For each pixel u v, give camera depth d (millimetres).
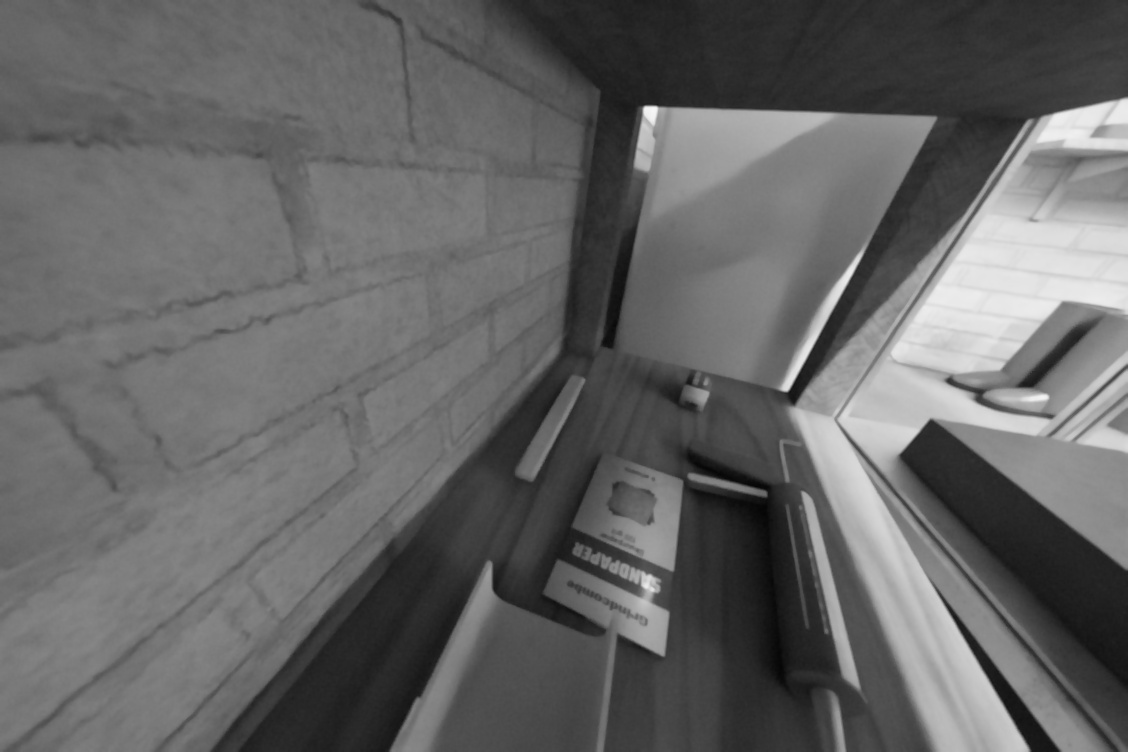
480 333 450
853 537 435
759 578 378
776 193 712
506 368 563
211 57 153
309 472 259
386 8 221
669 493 462
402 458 363
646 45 315
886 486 638
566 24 287
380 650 294
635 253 875
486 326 461
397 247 282
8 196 117
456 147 316
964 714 290
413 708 217
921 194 493
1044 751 440
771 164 694
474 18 295
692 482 472
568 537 393
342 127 215
